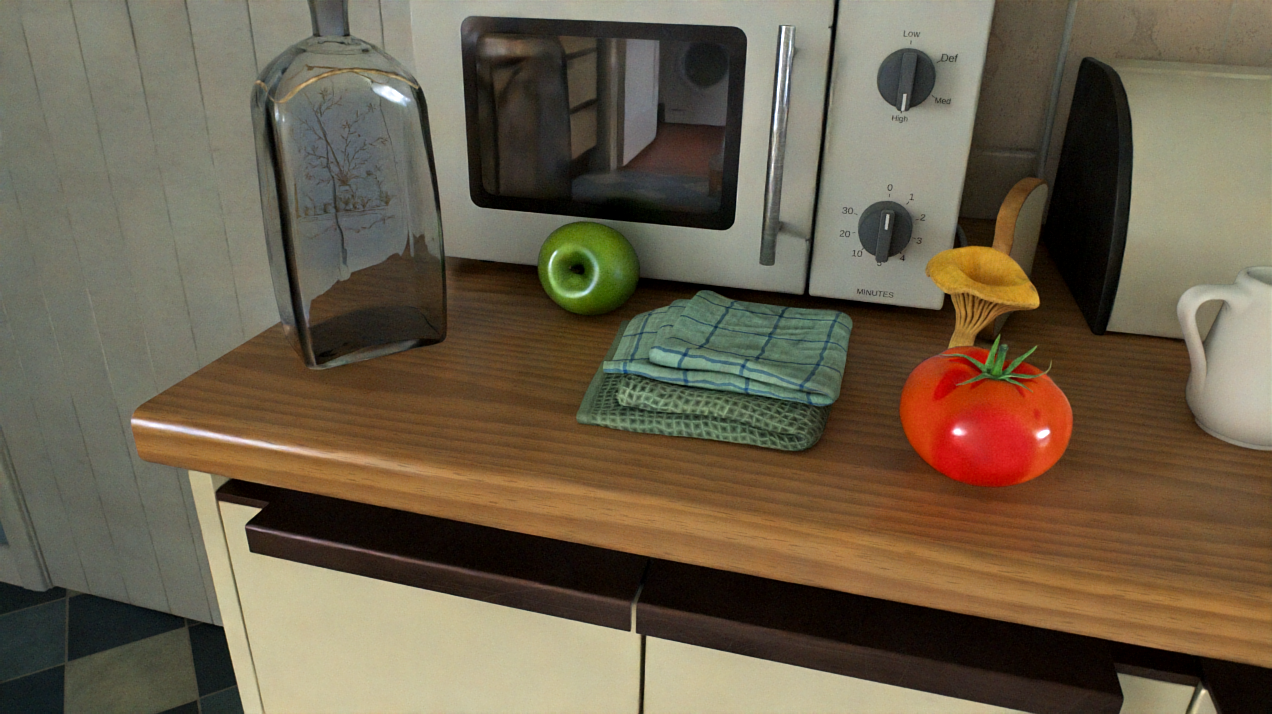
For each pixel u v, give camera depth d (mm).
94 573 1669
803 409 513
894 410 558
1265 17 828
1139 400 577
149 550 1596
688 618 481
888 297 684
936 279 540
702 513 456
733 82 650
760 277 705
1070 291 762
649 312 647
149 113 1217
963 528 443
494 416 540
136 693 1488
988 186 957
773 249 649
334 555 535
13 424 1557
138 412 539
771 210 636
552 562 519
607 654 543
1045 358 636
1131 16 857
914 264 668
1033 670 446
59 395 1494
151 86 1197
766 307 642
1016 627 475
